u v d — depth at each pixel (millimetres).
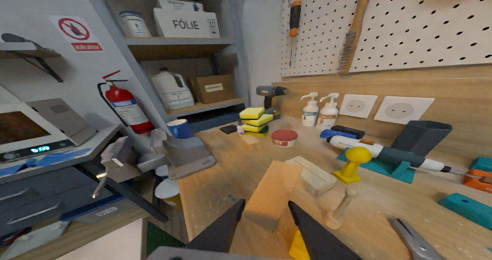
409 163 239
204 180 316
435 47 265
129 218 912
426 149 293
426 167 231
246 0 619
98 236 821
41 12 651
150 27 856
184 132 508
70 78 796
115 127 916
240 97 1002
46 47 705
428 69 296
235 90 1115
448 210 200
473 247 160
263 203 110
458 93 266
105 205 844
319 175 254
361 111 410
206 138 540
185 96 839
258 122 440
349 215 209
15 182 492
